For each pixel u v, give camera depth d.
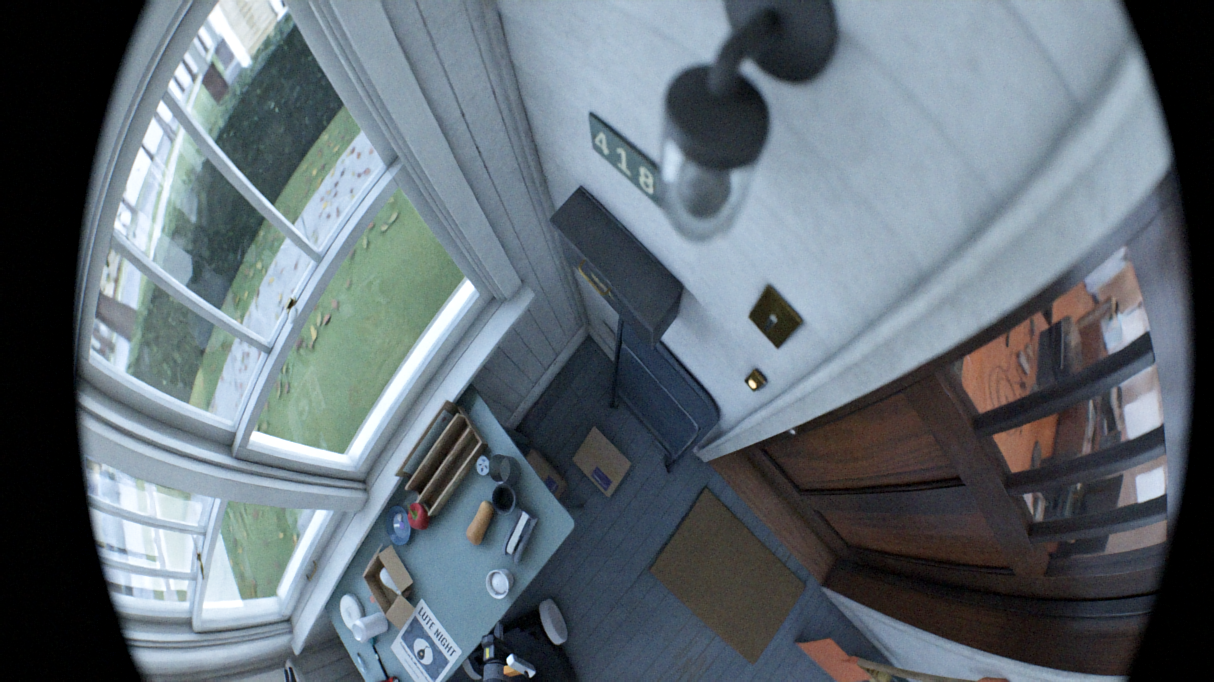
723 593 1.731
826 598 1.696
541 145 0.867
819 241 0.400
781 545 1.787
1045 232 0.139
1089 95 0.057
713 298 0.721
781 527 1.810
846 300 0.427
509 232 1.062
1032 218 0.143
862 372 0.451
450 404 1.133
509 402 1.756
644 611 1.729
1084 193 0.090
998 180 0.170
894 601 1.099
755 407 0.906
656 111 0.484
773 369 0.703
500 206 0.962
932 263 0.277
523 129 0.830
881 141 0.256
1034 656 0.329
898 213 0.283
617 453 1.840
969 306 0.245
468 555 1.110
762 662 1.629
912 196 0.259
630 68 0.450
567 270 1.453
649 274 0.788
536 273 1.322
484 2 0.524
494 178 0.880
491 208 0.937
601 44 0.454
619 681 1.631
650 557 1.798
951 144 0.198
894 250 0.317
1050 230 0.133
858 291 0.392
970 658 0.591
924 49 0.169
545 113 0.731
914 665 1.229
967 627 0.654
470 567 1.100
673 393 1.289
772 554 1.770
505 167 0.889
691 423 1.300
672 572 1.768
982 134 0.164
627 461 1.830
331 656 1.207
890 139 0.247
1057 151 0.104
